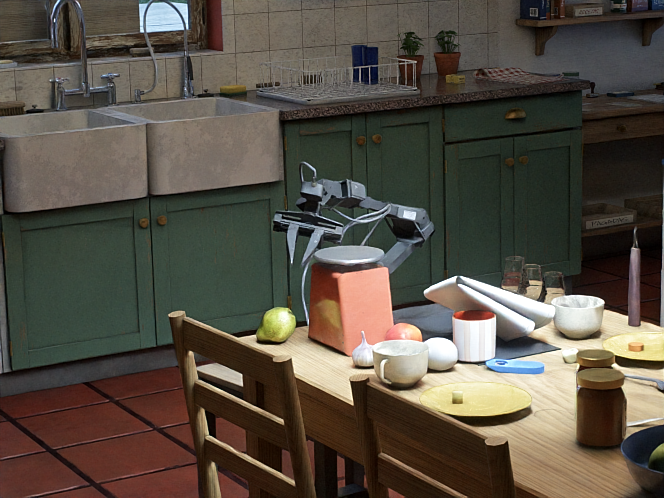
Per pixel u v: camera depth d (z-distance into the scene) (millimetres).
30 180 5441
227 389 3684
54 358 5642
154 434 5220
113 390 5692
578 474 2604
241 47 6455
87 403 5555
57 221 5561
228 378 3692
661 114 7044
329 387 3090
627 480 2573
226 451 3089
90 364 5790
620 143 7514
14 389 5663
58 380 5739
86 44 6240
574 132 6606
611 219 7087
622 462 2653
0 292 5526
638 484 2460
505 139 6441
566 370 3159
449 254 6400
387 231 6247
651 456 2491
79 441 5171
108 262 5690
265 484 2979
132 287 5752
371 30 6739
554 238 6658
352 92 6170
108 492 4735
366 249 3371
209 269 5892
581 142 6633
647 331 3417
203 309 5908
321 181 3611
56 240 5580
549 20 6997
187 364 3111
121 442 5152
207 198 5831
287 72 6577
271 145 5872
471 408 2916
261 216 5962
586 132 6856
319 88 6477
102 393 5673
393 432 2883
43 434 5247
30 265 5548
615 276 7143
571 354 3196
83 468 4928
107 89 6134
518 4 7096
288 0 6524
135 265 5742
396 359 3029
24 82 6036
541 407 2941
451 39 6943
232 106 6147
